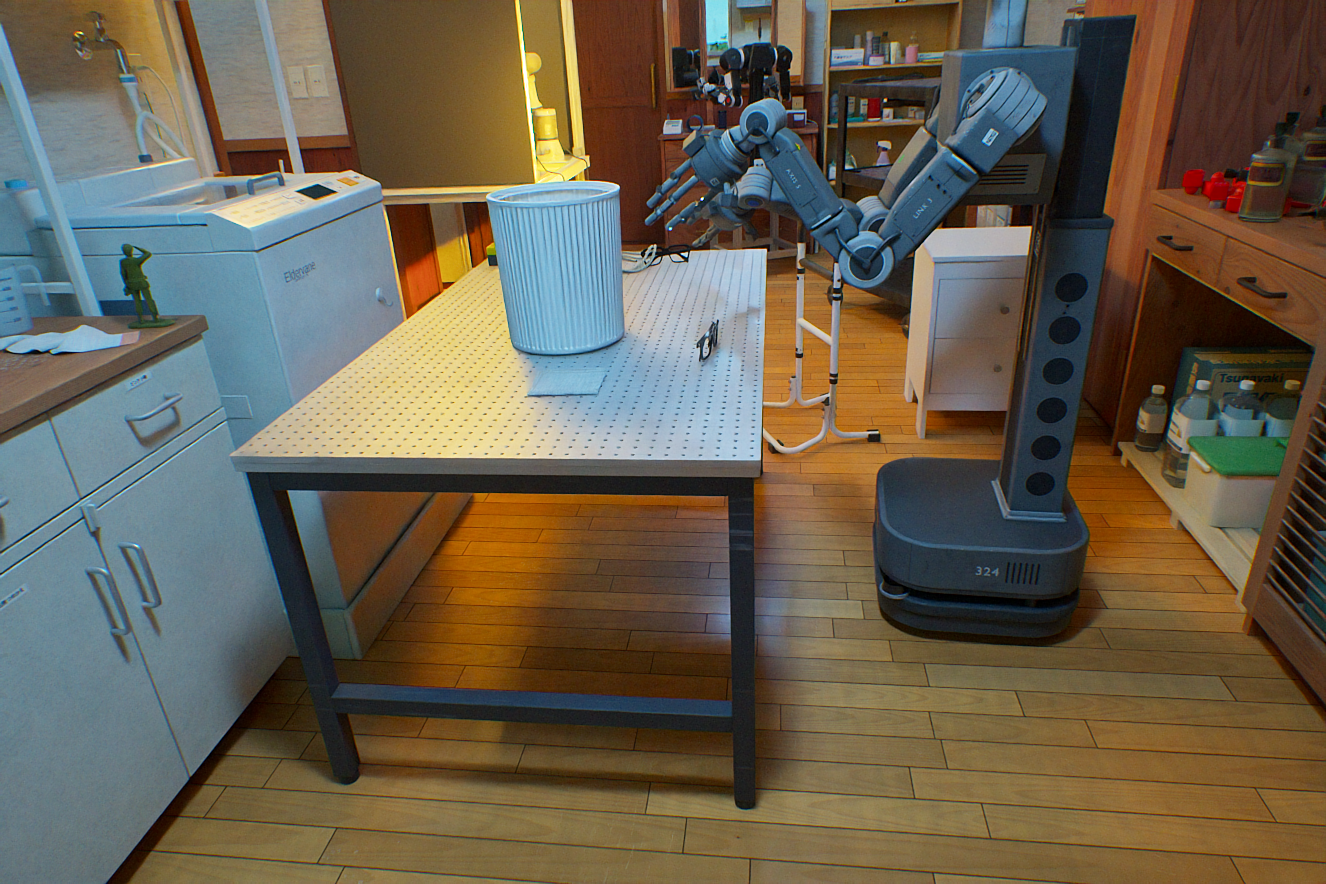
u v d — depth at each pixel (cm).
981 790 153.7
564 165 357.4
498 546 238.8
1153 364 254.7
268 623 180.1
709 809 153.1
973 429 292.0
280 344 167.3
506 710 149.4
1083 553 179.9
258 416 174.6
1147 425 254.2
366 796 159.9
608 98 564.2
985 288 263.1
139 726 143.8
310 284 177.8
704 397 143.5
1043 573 178.2
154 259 162.4
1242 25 225.5
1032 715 169.8
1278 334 246.4
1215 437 226.5
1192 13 225.9
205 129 243.5
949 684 179.0
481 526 249.4
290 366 170.7
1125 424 263.7
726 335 173.2
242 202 167.5
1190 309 246.5
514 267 161.4
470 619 208.5
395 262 338.6
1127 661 182.6
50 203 153.0
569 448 127.9
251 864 147.6
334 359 187.7
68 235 156.1
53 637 126.5
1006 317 266.0
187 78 236.0
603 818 152.5
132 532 141.9
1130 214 263.2
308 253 177.0
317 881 143.9
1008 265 259.2
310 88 351.1
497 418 139.9
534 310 163.5
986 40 156.5
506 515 254.6
